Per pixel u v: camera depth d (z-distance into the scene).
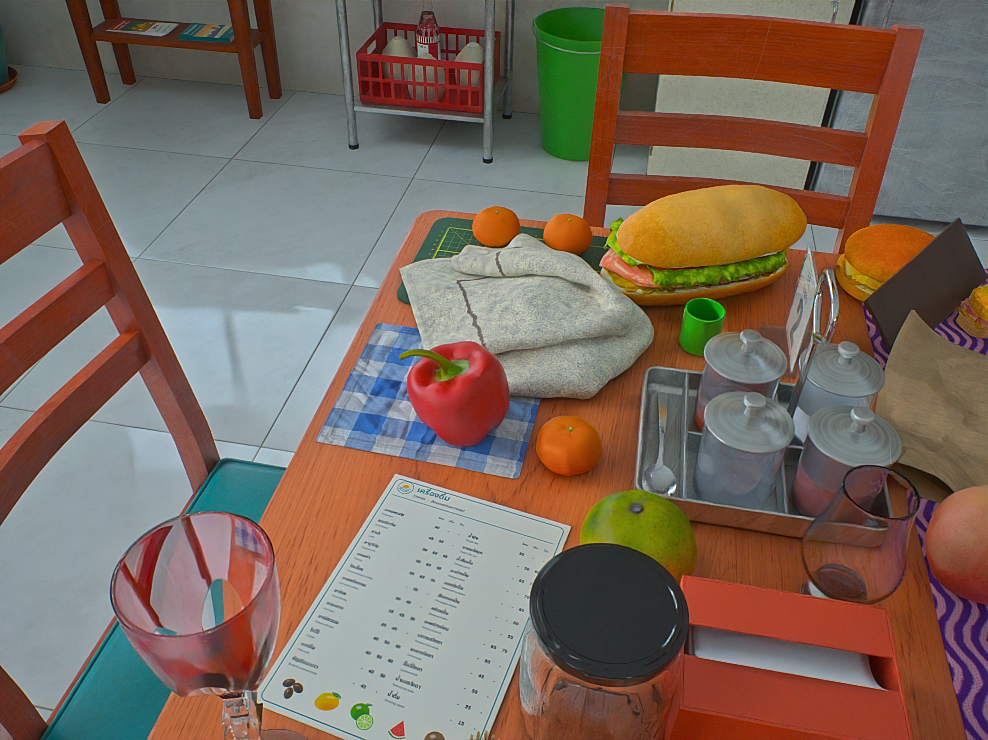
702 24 1.147
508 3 2.774
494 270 0.864
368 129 2.939
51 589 1.489
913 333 0.809
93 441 1.767
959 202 2.386
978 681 0.560
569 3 2.804
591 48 2.506
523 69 2.971
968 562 0.570
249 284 2.212
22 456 0.824
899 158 2.342
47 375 1.924
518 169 2.730
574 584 0.468
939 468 0.681
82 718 0.839
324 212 2.501
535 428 0.738
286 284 2.214
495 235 0.931
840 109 2.291
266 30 2.964
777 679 0.494
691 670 0.498
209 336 2.042
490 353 0.701
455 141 2.879
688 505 0.646
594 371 0.760
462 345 0.714
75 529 1.591
